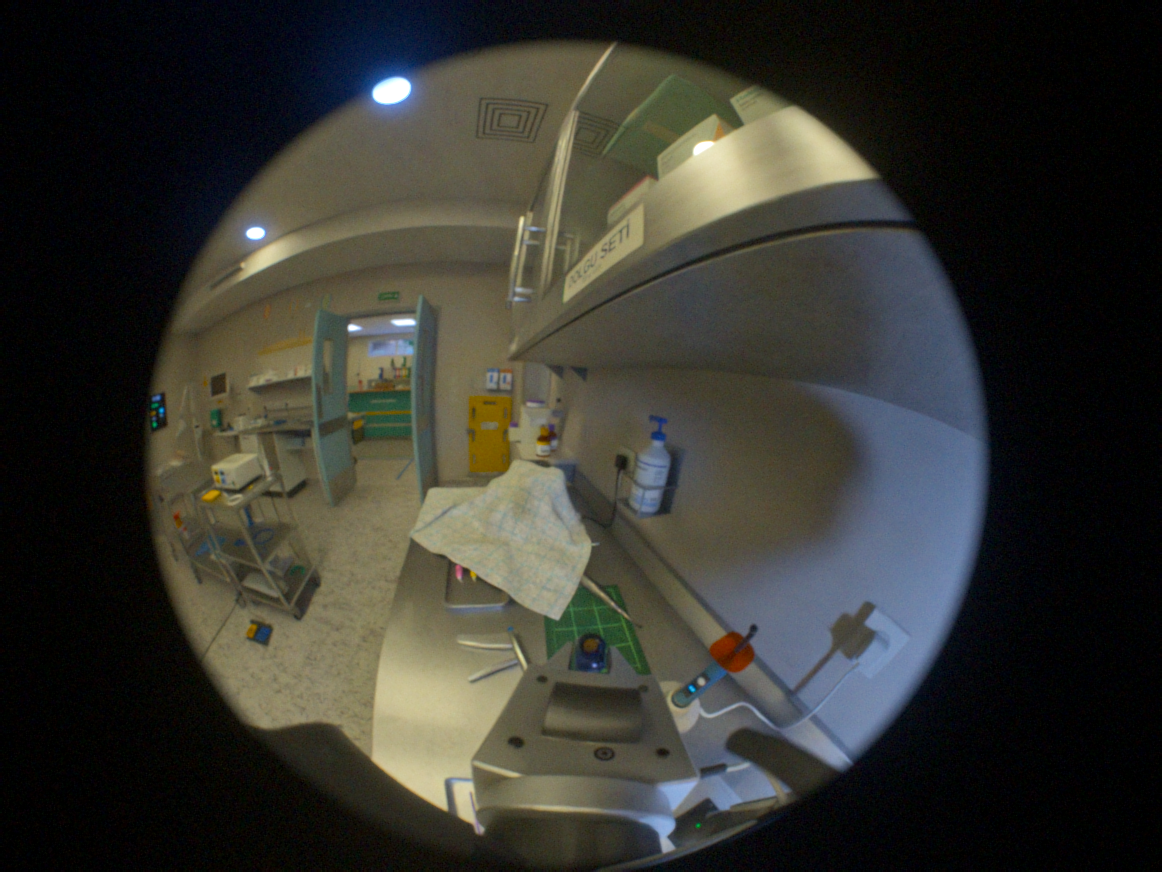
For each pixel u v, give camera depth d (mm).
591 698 69
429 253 1704
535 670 106
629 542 639
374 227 1027
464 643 321
